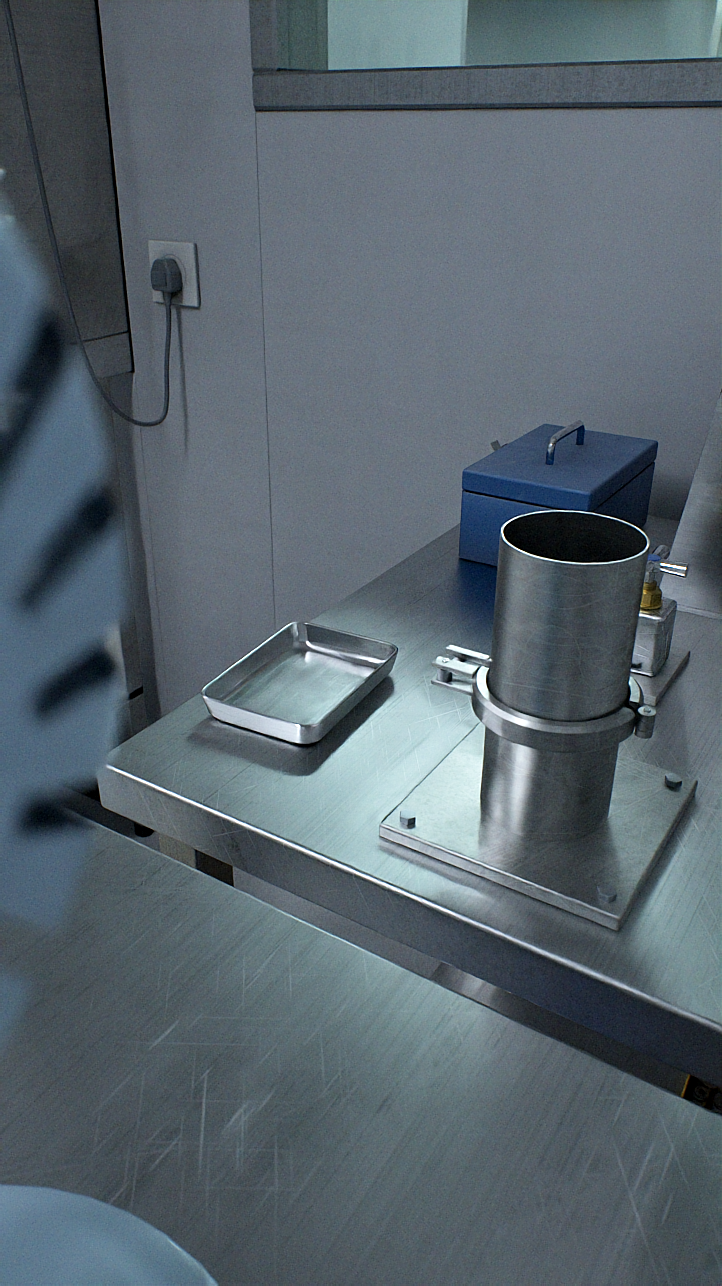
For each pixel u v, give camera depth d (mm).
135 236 1394
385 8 4163
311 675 764
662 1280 365
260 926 527
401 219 1169
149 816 655
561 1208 390
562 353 1127
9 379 70
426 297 1191
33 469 73
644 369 1084
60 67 1258
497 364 1175
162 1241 351
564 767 551
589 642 515
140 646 1747
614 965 503
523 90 1031
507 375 1174
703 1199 393
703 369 1051
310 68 1223
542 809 566
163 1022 470
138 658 1692
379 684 757
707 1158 409
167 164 1317
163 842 704
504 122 1062
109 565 87
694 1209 389
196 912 537
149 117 1303
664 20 8990
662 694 740
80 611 82
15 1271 323
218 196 1294
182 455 1511
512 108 1052
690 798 620
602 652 520
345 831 599
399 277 1199
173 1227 383
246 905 541
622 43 9245
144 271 1410
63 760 83
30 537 73
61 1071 446
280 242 1270
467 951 541
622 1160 408
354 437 1327
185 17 1218
